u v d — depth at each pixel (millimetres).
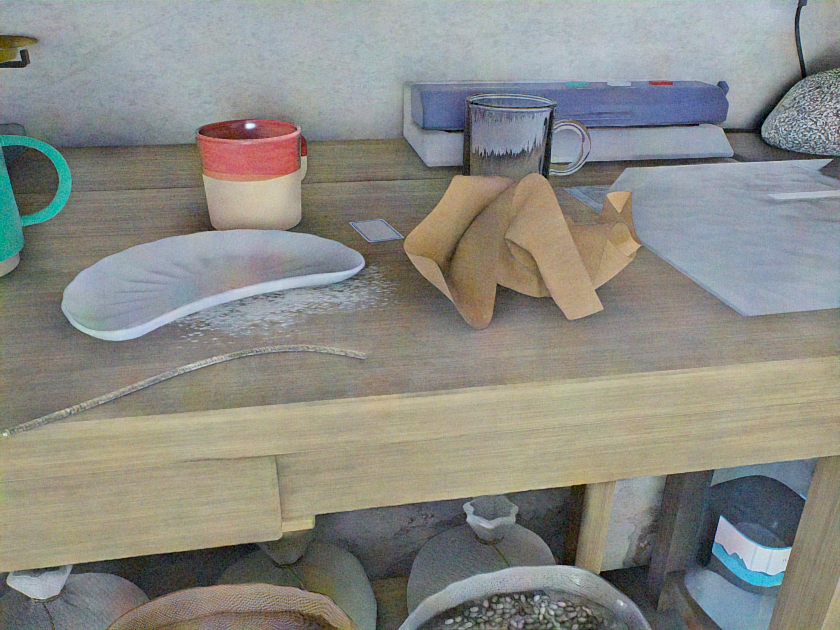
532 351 435
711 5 980
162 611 869
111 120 904
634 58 992
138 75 887
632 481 1335
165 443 374
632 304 498
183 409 373
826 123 891
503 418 407
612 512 1360
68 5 841
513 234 469
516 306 493
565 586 971
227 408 375
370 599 1060
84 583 1028
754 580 1075
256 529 467
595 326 467
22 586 936
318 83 930
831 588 619
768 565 1059
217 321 463
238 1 872
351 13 901
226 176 588
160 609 867
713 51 1008
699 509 1234
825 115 895
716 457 540
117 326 444
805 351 440
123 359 419
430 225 494
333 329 458
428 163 808
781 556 1052
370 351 432
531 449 504
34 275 529
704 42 1000
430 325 465
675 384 420
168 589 1244
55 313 473
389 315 477
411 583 1119
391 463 487
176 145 912
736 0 983
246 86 916
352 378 404
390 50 929
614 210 488
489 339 448
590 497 1175
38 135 896
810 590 646
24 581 930
